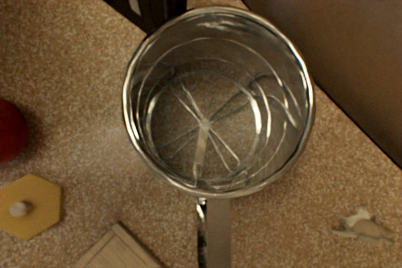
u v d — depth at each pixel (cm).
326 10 27.9
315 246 30.5
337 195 31.1
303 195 30.9
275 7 33.1
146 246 29.3
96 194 29.4
